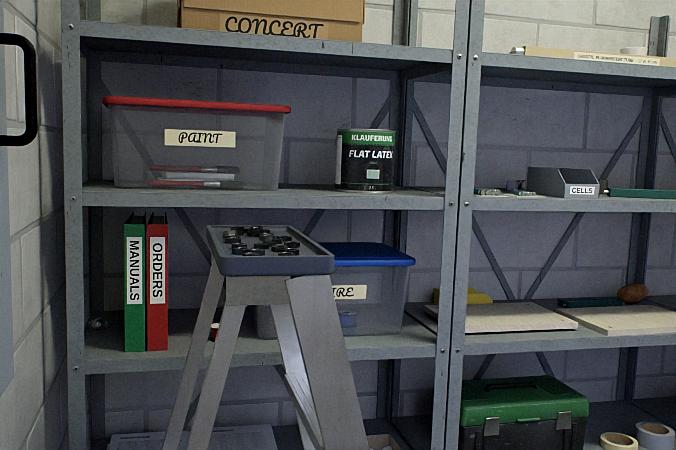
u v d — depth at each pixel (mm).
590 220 2210
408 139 2001
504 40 2045
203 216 1882
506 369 2205
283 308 1315
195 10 1449
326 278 975
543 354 2226
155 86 1802
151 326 1492
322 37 1528
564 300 2083
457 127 1563
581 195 1720
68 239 1375
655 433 1943
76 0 1319
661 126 2225
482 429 1774
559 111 2127
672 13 2184
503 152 2096
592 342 1746
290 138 1917
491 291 2150
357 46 1480
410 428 2030
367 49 1486
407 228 2047
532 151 2121
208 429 966
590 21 2113
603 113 2168
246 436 1825
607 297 2137
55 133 1578
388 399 2080
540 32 2072
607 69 1649
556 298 2205
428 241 2071
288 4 1493
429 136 2017
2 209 604
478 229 2102
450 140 1563
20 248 1212
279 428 1996
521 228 2148
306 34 1517
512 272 2161
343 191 1623
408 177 2017
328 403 995
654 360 2356
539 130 2117
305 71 1890
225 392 1968
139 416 1912
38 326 1377
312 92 1914
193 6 1441
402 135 1961
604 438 1953
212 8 1452
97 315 1787
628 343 1776
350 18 1533
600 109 2163
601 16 2119
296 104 1907
